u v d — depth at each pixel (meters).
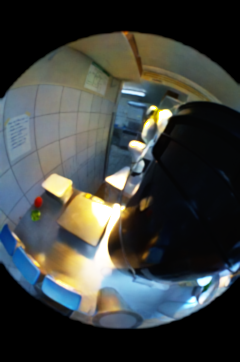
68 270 0.213
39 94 0.161
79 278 0.200
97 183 1.693
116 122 4.000
